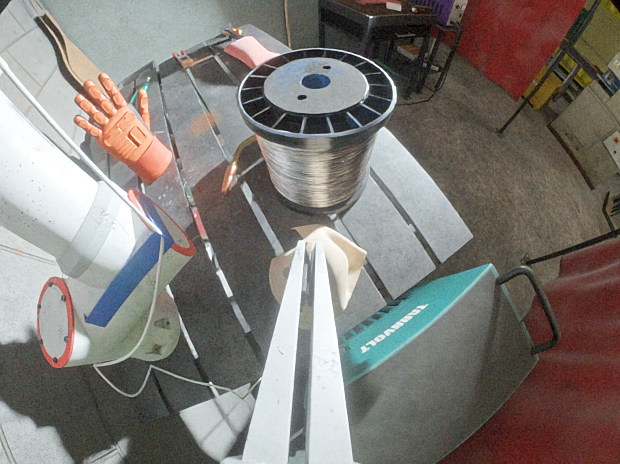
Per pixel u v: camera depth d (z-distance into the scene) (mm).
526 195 1310
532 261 1088
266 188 419
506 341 382
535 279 348
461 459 363
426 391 370
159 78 651
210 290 366
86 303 163
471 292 425
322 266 99
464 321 408
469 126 1516
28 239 96
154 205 257
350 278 361
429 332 408
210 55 610
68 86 459
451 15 894
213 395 317
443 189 1339
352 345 639
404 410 361
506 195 1314
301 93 224
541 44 660
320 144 214
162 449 318
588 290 438
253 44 554
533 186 1333
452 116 1549
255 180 426
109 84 231
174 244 214
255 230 395
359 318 344
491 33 947
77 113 523
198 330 346
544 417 258
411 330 443
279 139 216
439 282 659
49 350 136
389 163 426
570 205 1268
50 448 98
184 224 406
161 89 793
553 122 1459
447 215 389
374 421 358
